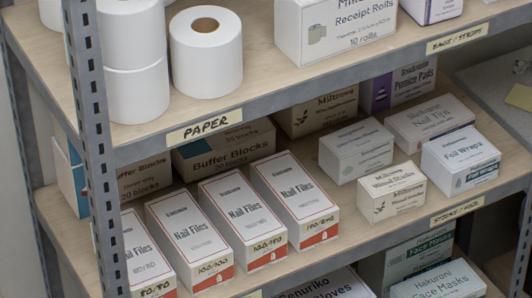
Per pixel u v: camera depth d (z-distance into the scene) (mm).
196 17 1825
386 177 2222
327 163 2314
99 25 1682
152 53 1719
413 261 2602
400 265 2584
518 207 3222
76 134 1770
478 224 3169
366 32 1924
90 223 2122
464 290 2553
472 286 2561
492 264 3149
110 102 1763
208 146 2299
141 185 2267
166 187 2305
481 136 2320
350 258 2196
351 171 2301
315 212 2142
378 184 2207
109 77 1731
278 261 2149
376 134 2317
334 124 2451
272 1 2038
